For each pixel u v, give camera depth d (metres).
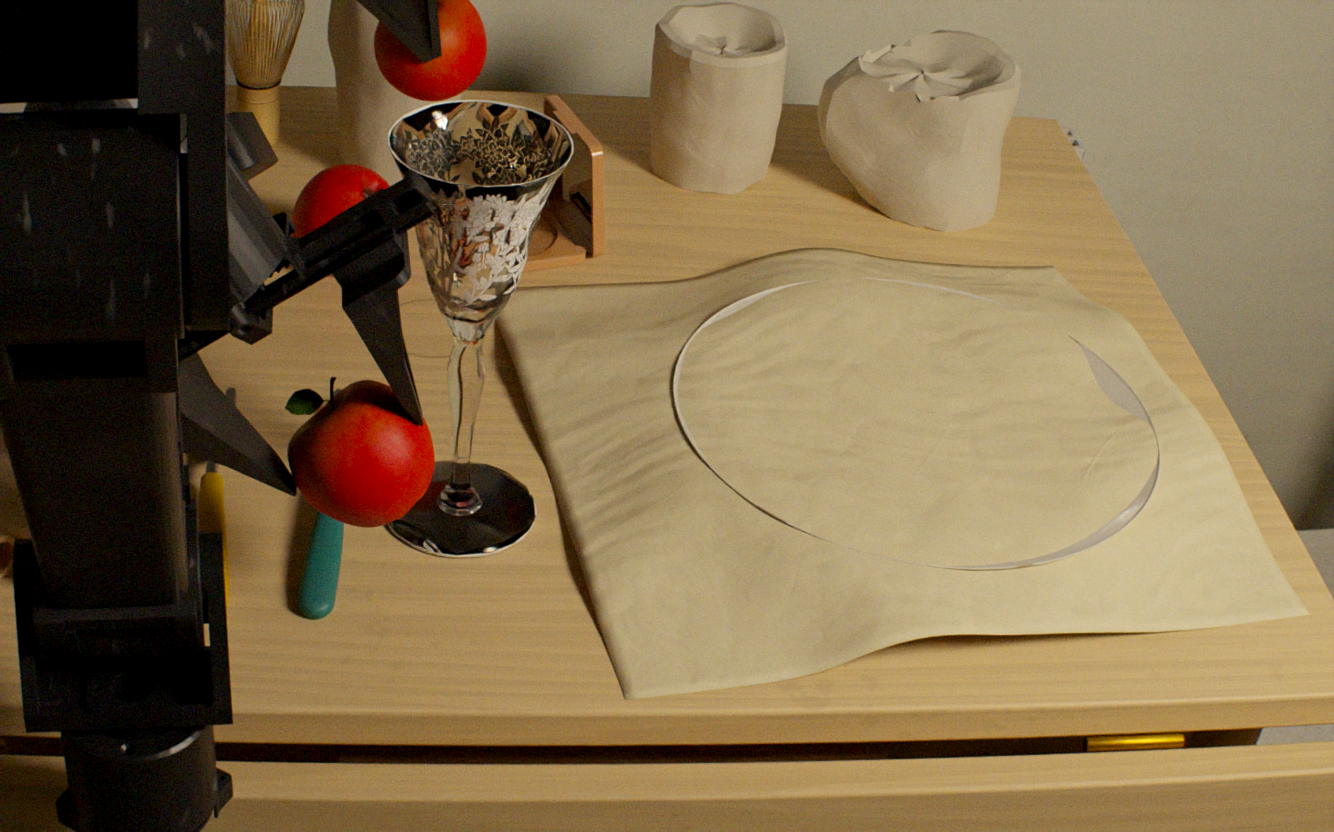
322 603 0.869
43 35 0.483
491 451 0.988
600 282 1.133
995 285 1.160
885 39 1.438
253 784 0.817
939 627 0.883
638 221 1.196
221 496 0.914
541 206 0.839
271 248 0.755
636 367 1.034
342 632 0.865
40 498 0.580
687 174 1.228
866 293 1.111
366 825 0.830
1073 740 0.959
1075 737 0.958
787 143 1.305
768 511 0.937
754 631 0.891
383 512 0.812
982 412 1.035
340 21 1.142
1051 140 1.357
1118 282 1.202
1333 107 1.516
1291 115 1.516
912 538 0.930
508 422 1.010
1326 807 0.909
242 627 0.859
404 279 0.754
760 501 0.942
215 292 0.477
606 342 1.053
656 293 1.123
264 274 0.752
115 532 0.612
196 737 0.722
